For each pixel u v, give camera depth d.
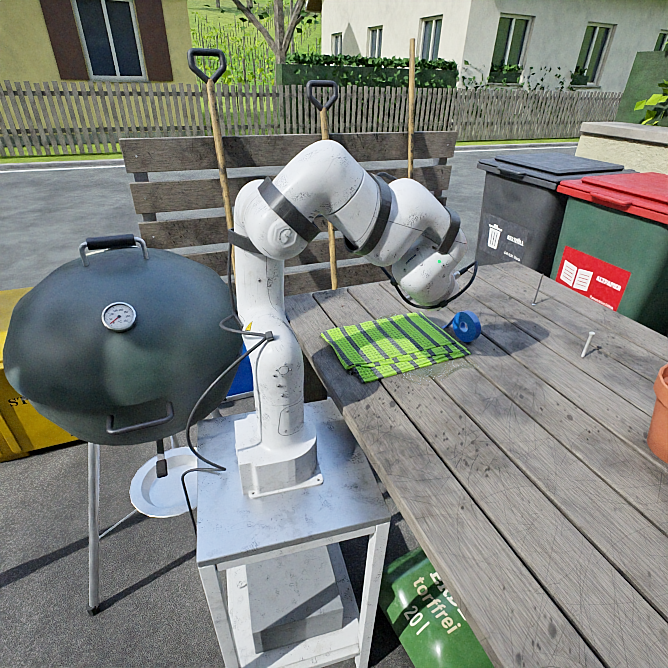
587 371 0.835
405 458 0.632
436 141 1.920
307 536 0.649
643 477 0.612
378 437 0.668
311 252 1.961
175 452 1.272
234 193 1.695
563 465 0.628
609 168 1.866
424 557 1.133
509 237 2.047
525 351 0.890
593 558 0.506
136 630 1.075
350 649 0.939
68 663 1.011
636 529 0.540
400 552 1.270
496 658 0.422
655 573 0.492
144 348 0.732
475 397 0.757
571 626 0.442
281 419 0.660
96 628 1.076
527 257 1.975
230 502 0.696
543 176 1.768
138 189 1.556
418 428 0.696
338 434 0.834
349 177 0.503
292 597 0.919
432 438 0.669
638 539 0.528
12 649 1.032
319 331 0.939
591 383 0.801
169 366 0.754
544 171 1.819
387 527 0.696
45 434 1.514
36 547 1.255
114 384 0.718
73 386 0.709
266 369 0.606
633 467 0.628
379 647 1.057
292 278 1.991
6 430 1.440
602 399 0.761
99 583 1.171
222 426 0.845
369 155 1.832
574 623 0.449
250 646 0.924
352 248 0.610
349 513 0.684
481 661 0.951
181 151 1.547
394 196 0.559
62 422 0.774
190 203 1.650
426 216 0.568
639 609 0.458
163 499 1.166
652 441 0.652
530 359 0.865
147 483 1.195
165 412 0.794
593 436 0.681
